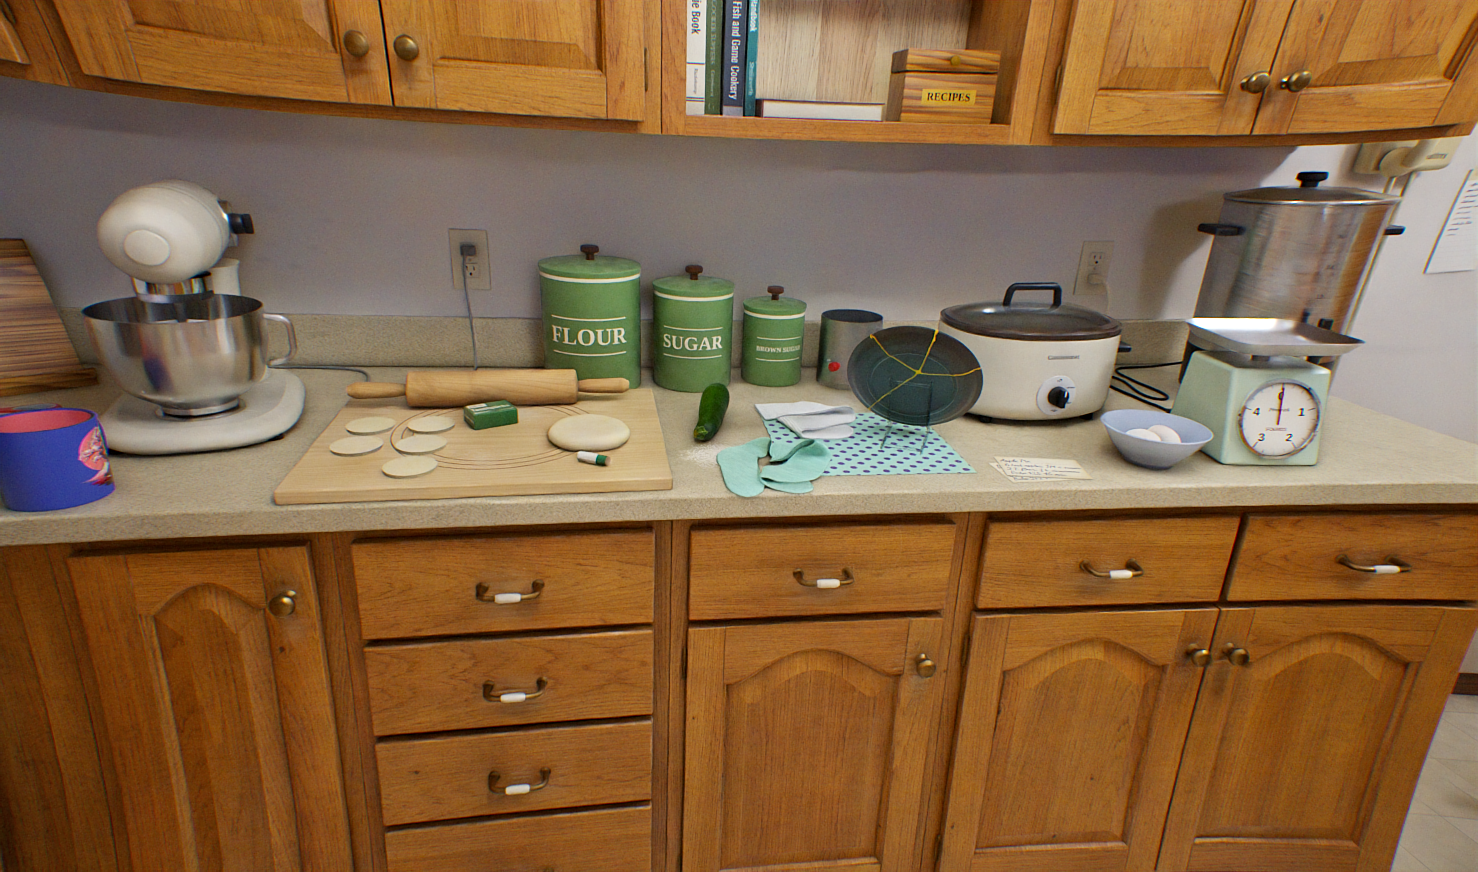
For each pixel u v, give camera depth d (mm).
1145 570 1350
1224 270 1598
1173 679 1439
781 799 1419
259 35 1196
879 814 1471
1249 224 1547
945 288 1799
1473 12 1431
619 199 1638
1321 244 1495
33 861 1271
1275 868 1627
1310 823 1599
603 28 1240
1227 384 1352
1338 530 1371
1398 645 1470
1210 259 1644
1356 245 1499
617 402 1475
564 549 1193
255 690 1208
